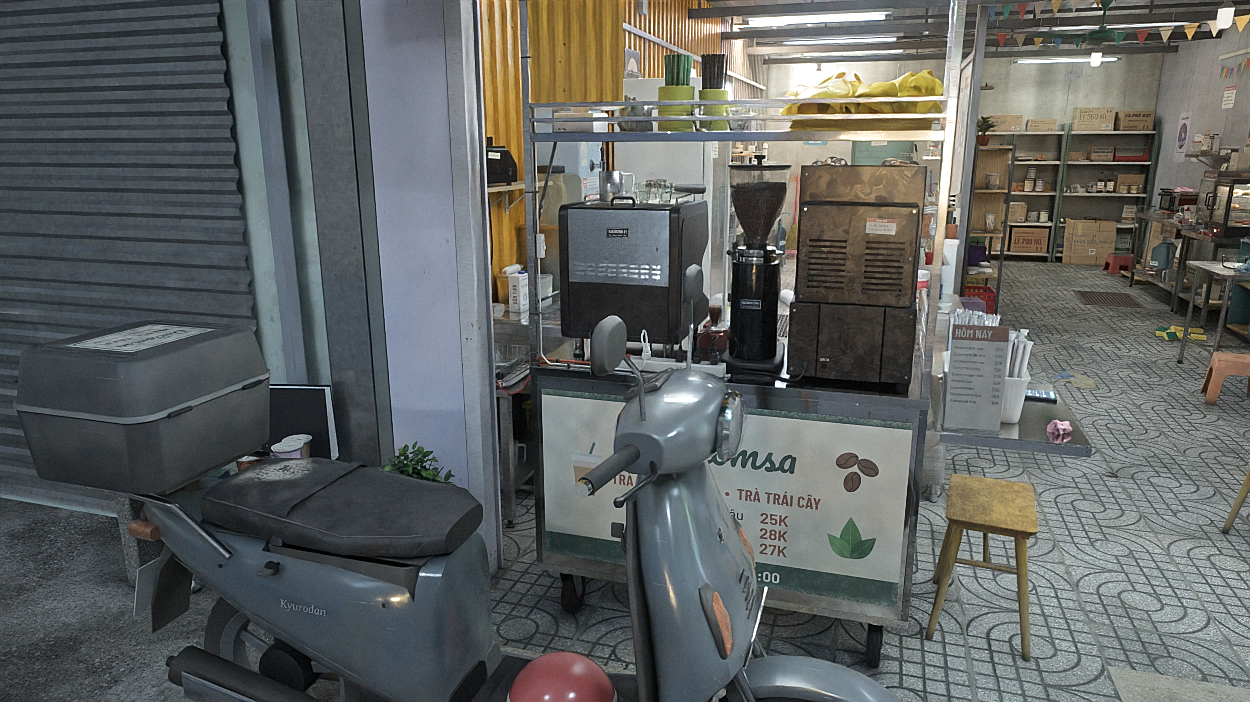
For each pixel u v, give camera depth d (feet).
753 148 36.003
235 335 6.462
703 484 5.153
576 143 13.466
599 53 7.218
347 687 6.360
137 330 6.554
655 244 7.857
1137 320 23.929
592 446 8.132
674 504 4.822
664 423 4.556
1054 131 34.505
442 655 5.695
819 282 7.323
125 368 5.626
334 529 5.581
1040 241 35.533
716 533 5.156
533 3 7.291
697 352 7.738
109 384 5.650
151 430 5.721
